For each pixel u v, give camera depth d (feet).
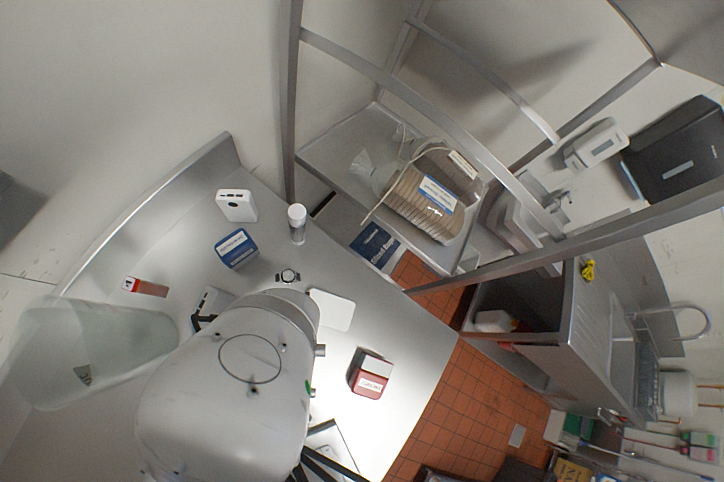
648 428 2.836
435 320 1.513
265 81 1.113
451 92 2.601
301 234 1.206
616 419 2.973
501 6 1.440
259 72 1.019
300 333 0.393
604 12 0.920
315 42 0.812
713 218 1.172
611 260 2.709
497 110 2.431
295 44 0.831
